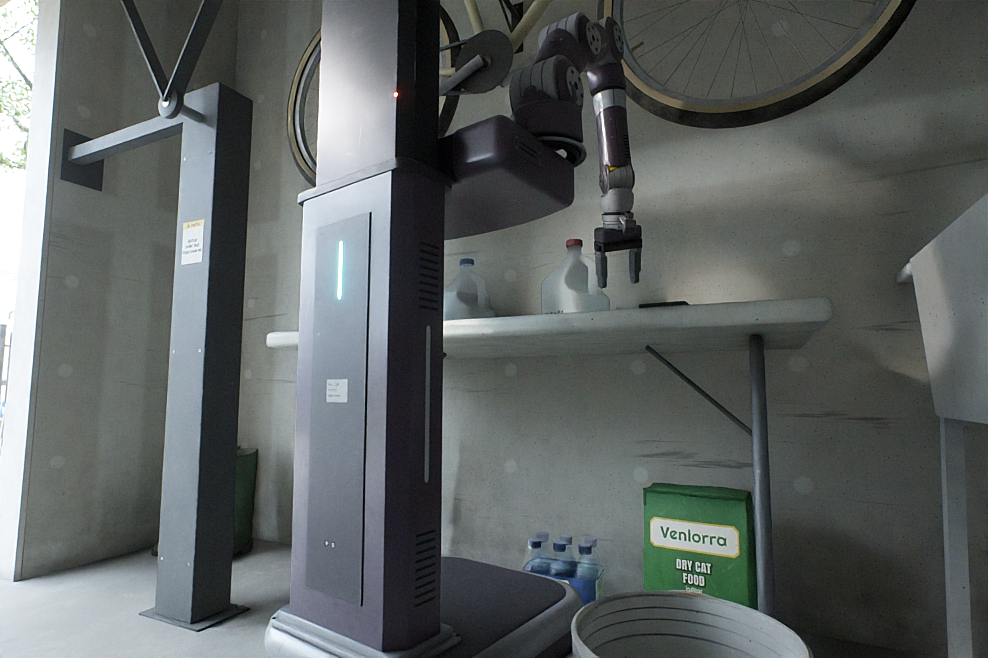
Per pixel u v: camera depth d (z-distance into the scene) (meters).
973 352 0.877
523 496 1.660
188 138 1.513
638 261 1.203
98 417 1.886
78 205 1.857
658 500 1.241
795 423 1.353
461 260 1.655
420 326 0.721
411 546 0.686
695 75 1.535
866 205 1.325
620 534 1.521
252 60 2.403
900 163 1.301
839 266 1.339
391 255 0.712
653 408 1.510
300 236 2.177
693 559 1.182
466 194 0.852
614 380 1.566
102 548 1.882
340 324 0.759
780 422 1.368
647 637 0.836
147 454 2.031
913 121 1.297
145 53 1.466
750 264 1.430
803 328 0.908
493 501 1.703
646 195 1.569
